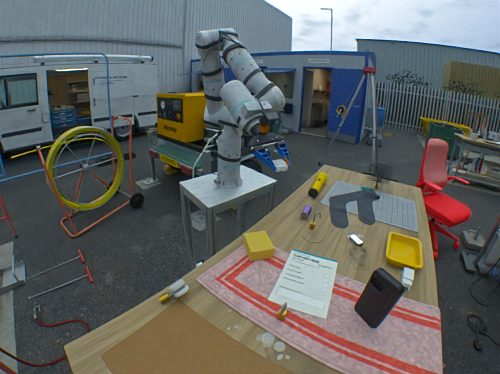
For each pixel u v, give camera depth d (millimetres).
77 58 3828
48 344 620
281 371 257
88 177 2812
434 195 1659
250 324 367
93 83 3982
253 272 519
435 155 1649
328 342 306
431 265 457
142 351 274
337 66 5397
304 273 507
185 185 1113
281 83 6658
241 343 321
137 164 3487
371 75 2860
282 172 3431
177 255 1591
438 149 1632
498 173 2323
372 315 322
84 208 1788
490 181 2319
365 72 2967
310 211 790
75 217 1847
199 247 1713
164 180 2964
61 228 1627
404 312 334
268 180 1217
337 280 473
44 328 696
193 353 289
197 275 502
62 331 727
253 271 522
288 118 6724
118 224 1879
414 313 322
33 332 643
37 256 1202
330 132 5824
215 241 996
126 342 284
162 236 1804
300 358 282
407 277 417
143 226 1911
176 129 2614
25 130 2968
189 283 472
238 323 369
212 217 956
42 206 1889
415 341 256
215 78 949
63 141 1549
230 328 356
